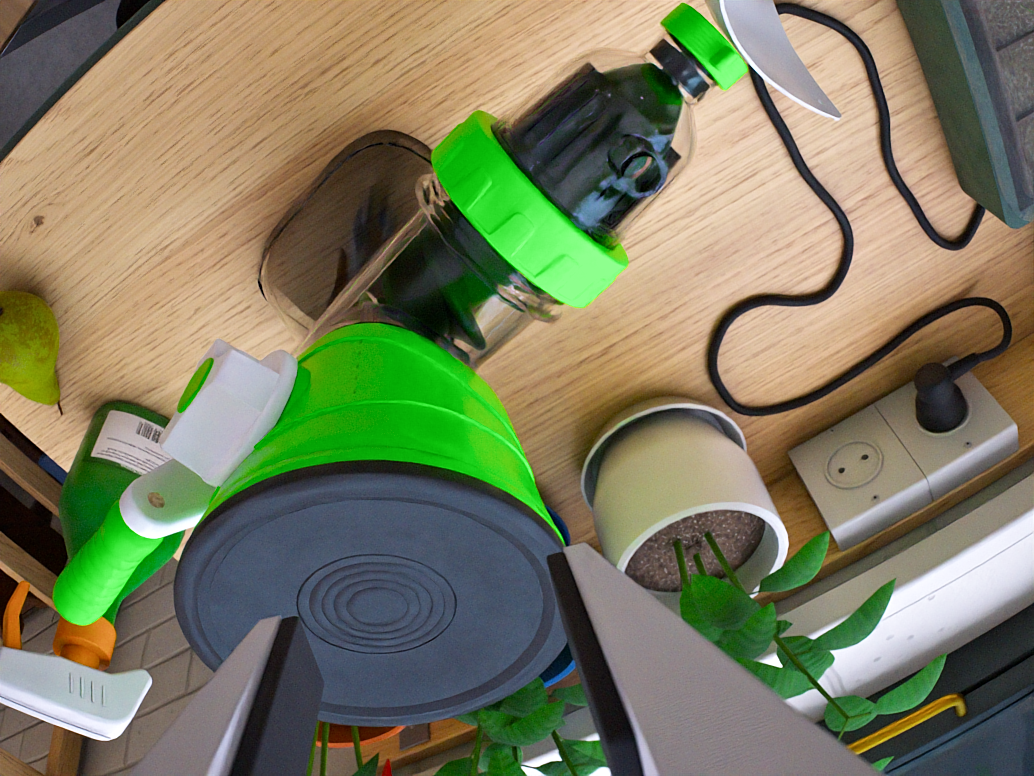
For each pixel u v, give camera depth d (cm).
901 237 49.0
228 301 46.0
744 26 33.2
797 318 51.9
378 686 27.5
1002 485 51.2
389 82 39.8
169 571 109.1
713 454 48.6
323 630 25.8
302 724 7.0
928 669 33.9
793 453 57.7
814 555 41.6
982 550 47.5
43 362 41.4
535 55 39.9
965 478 50.6
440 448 23.1
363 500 21.8
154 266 43.9
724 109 42.8
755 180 45.6
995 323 54.3
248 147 40.7
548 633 26.1
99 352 46.6
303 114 40.1
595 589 7.0
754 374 54.2
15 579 96.4
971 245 50.0
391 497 21.7
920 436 52.2
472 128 30.6
